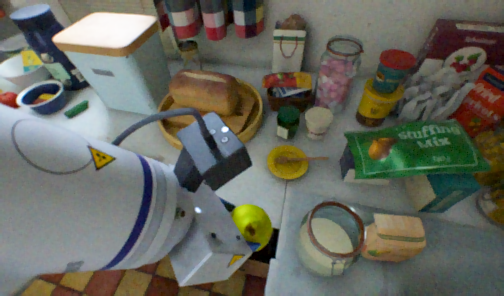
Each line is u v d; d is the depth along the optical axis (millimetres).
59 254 140
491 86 601
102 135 747
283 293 434
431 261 455
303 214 528
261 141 696
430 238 482
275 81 718
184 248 229
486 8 639
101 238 153
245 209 371
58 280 1187
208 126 227
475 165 422
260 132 720
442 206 506
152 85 734
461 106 659
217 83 643
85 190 144
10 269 129
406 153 453
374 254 431
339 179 601
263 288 1117
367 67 845
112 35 623
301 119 746
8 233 118
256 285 1127
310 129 651
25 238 123
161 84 780
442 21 645
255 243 326
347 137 558
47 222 129
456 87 711
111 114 809
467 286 426
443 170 438
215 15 688
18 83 879
